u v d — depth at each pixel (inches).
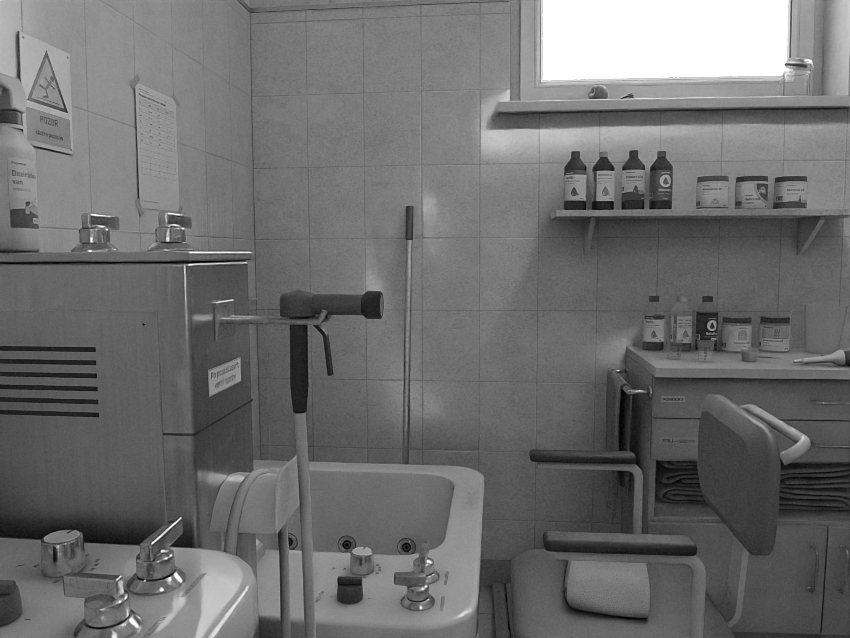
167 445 32.28
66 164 53.49
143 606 25.56
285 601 40.71
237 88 89.11
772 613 76.51
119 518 32.83
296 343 34.74
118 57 60.71
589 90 95.95
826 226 88.00
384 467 73.07
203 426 33.12
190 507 32.45
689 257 90.19
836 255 88.20
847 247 87.96
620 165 90.03
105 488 32.76
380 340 95.57
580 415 93.63
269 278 96.41
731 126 88.11
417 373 95.46
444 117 91.83
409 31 91.26
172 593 26.58
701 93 94.41
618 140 89.76
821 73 93.22
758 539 46.70
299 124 93.96
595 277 91.71
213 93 81.53
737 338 84.63
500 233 92.49
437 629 41.77
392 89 92.21
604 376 92.80
